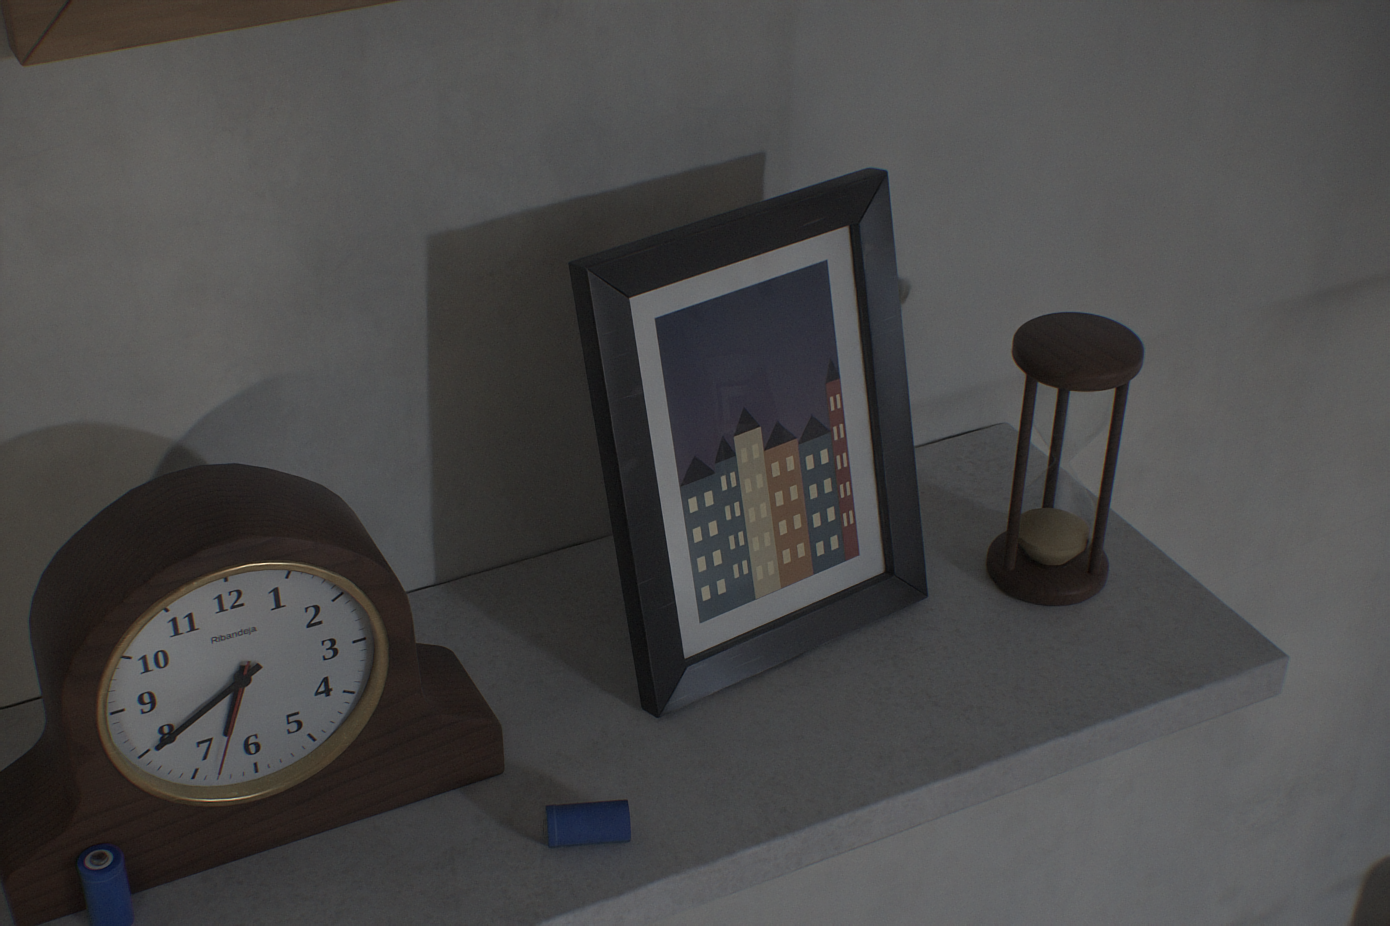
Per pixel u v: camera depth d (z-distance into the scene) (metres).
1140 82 0.957
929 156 0.924
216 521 0.707
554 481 0.928
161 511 0.716
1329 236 1.076
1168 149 0.989
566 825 0.775
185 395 0.817
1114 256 1.012
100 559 0.711
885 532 0.889
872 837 0.814
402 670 0.764
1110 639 0.889
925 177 0.929
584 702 0.857
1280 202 1.045
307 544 0.713
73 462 0.811
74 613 0.704
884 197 0.831
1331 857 1.433
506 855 0.782
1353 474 1.200
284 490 0.739
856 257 0.838
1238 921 1.423
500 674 0.872
